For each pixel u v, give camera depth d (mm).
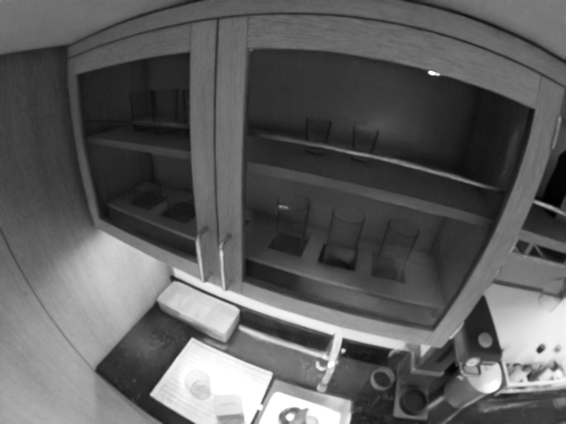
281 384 782
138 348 765
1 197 333
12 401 287
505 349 591
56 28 246
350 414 618
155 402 595
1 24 131
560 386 406
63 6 175
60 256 520
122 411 767
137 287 859
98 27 322
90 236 621
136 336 810
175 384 667
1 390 264
